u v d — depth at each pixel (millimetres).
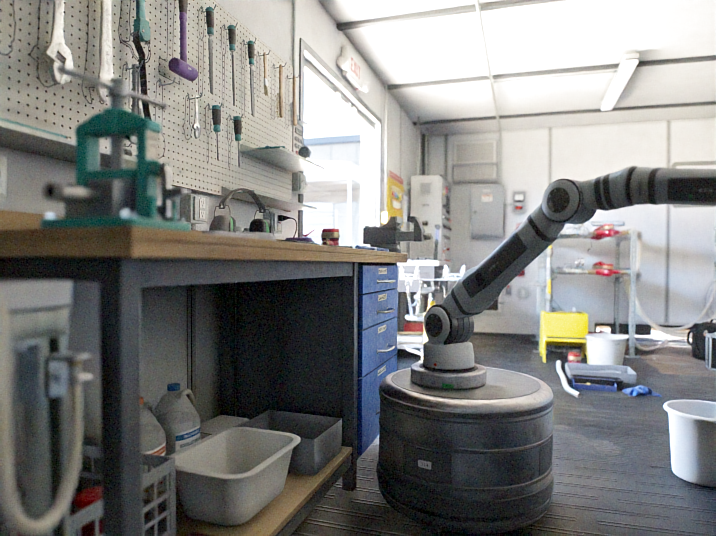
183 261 933
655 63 3826
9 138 1122
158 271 868
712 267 5315
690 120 5358
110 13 1413
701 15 3117
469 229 6100
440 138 6192
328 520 1661
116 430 784
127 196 823
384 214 4370
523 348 5155
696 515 1680
